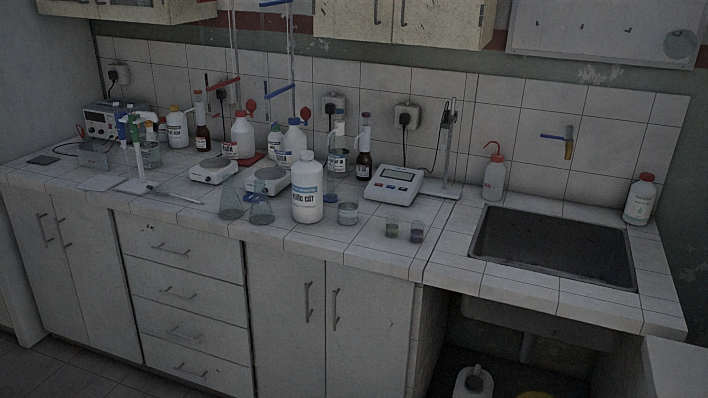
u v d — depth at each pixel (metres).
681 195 1.707
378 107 1.961
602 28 1.581
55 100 2.223
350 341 1.645
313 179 1.576
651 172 1.699
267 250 1.616
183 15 1.879
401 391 1.653
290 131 1.970
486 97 1.798
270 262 1.632
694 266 1.784
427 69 1.834
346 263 1.509
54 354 2.292
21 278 2.221
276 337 1.765
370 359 1.645
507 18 1.683
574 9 1.588
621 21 1.555
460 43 1.497
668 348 1.161
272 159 2.118
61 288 2.128
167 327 1.972
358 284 1.537
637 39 1.558
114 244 1.882
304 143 1.990
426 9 1.493
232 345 1.872
